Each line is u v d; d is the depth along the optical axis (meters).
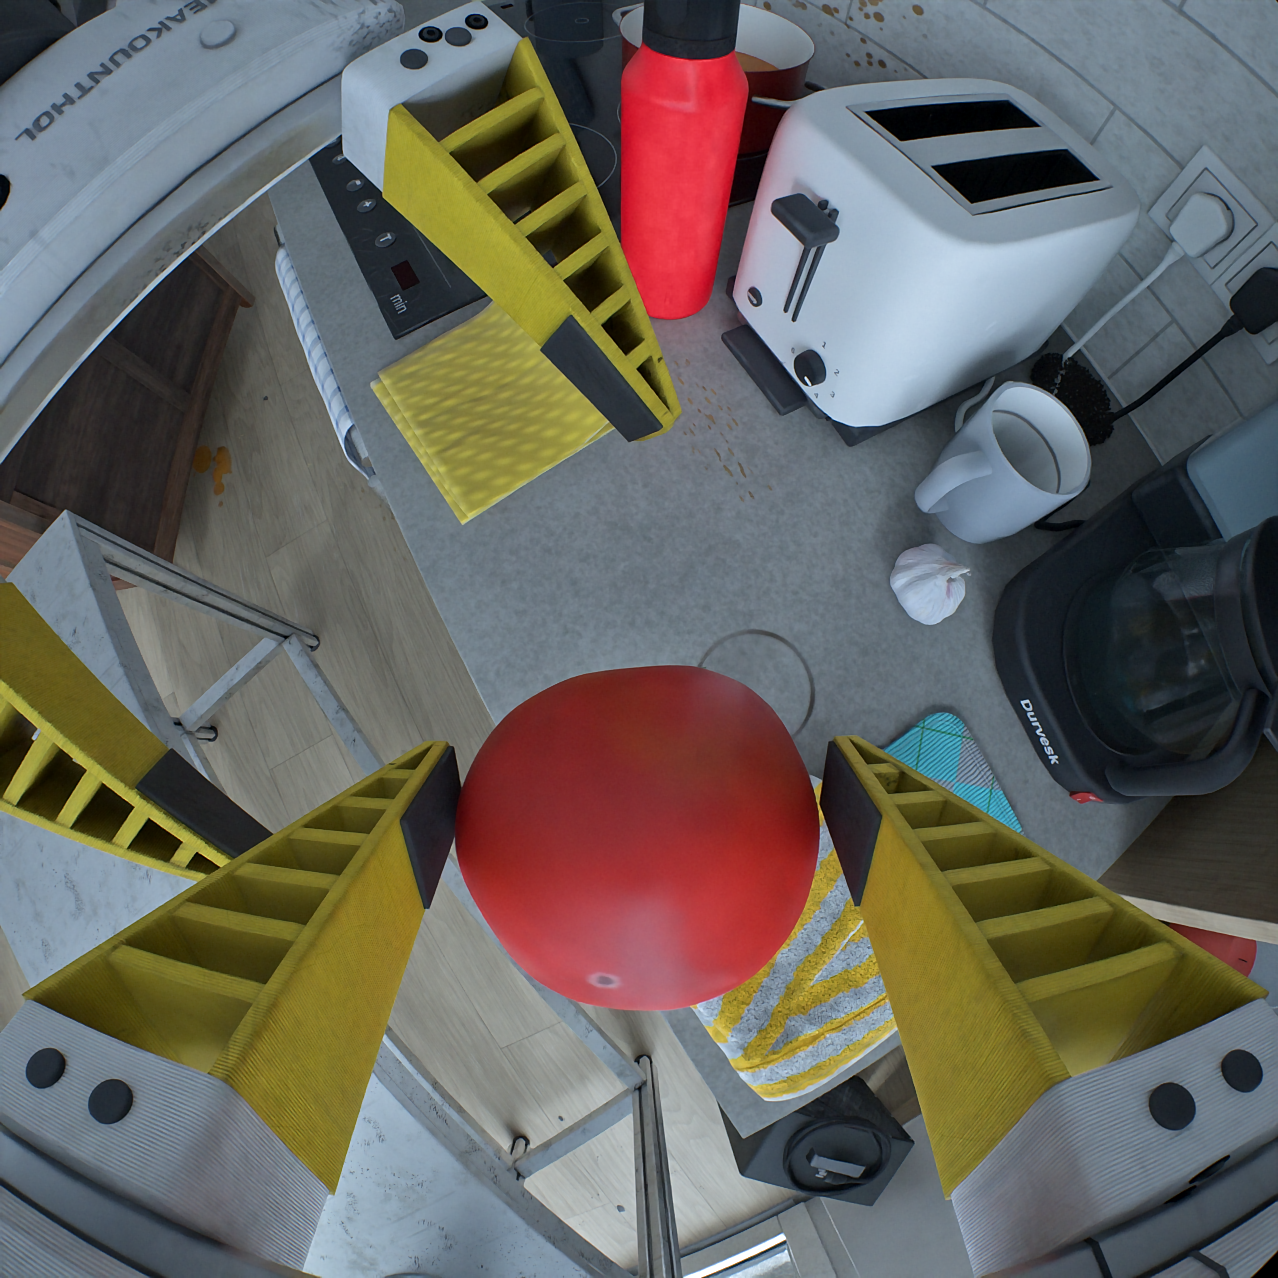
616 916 0.074
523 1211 0.421
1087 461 0.303
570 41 0.532
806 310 0.335
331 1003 0.053
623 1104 0.958
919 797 0.077
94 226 0.055
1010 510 0.325
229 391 1.459
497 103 0.087
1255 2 0.114
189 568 1.340
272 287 1.546
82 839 0.066
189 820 0.075
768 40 0.438
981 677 0.369
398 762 0.092
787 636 0.375
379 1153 0.422
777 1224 0.950
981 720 0.363
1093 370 0.431
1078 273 0.282
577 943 0.075
